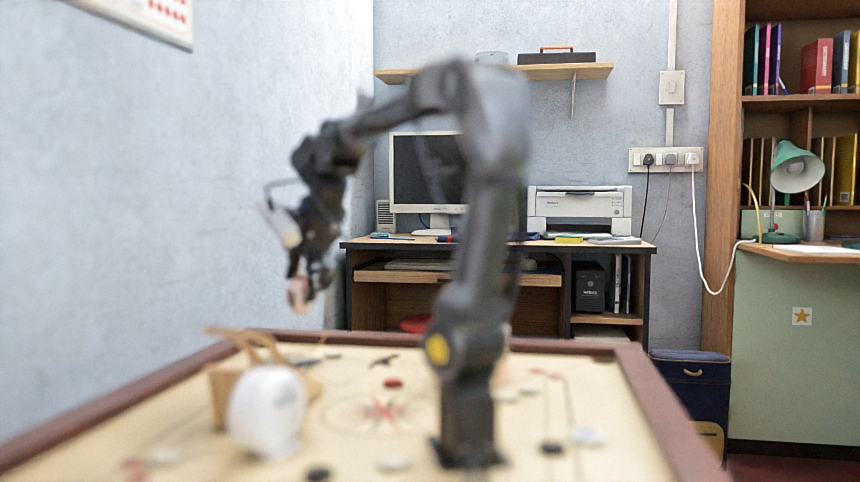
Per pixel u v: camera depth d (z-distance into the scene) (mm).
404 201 2354
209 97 1264
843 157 2127
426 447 713
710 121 2279
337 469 655
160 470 651
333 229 902
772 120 2262
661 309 2403
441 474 644
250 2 1437
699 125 2325
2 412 780
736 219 2020
